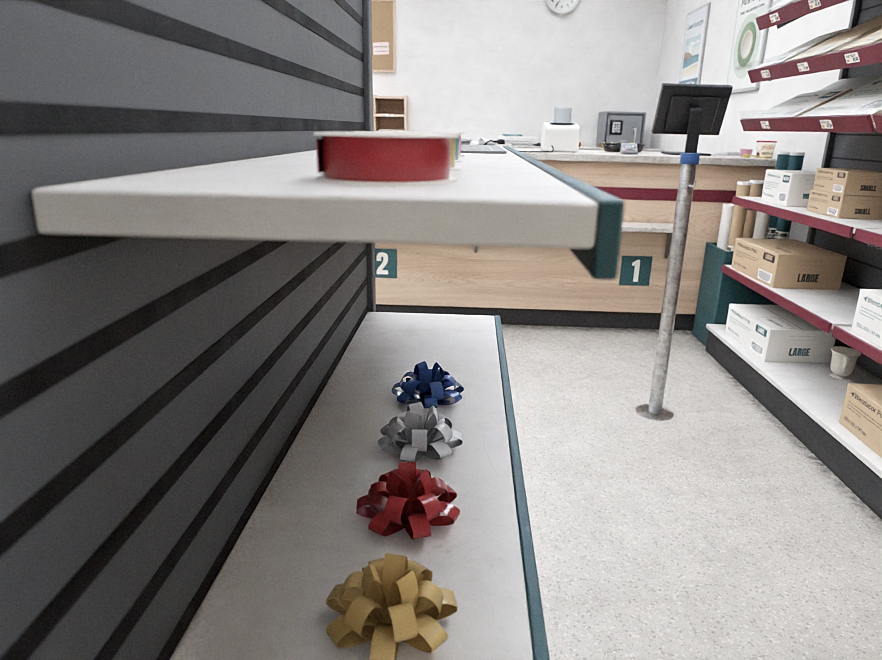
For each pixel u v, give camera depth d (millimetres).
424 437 577
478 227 233
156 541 347
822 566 1532
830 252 2499
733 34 3866
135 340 319
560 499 1797
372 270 1047
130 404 316
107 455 295
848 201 2108
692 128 3189
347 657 370
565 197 241
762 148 3125
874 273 2418
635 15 5299
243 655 369
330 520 499
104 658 297
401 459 594
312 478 558
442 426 592
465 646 380
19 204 232
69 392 266
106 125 285
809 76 2968
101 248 286
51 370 253
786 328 2499
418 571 397
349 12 825
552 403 2430
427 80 5542
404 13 5378
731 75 3836
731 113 3867
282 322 575
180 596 379
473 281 3312
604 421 2287
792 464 2010
